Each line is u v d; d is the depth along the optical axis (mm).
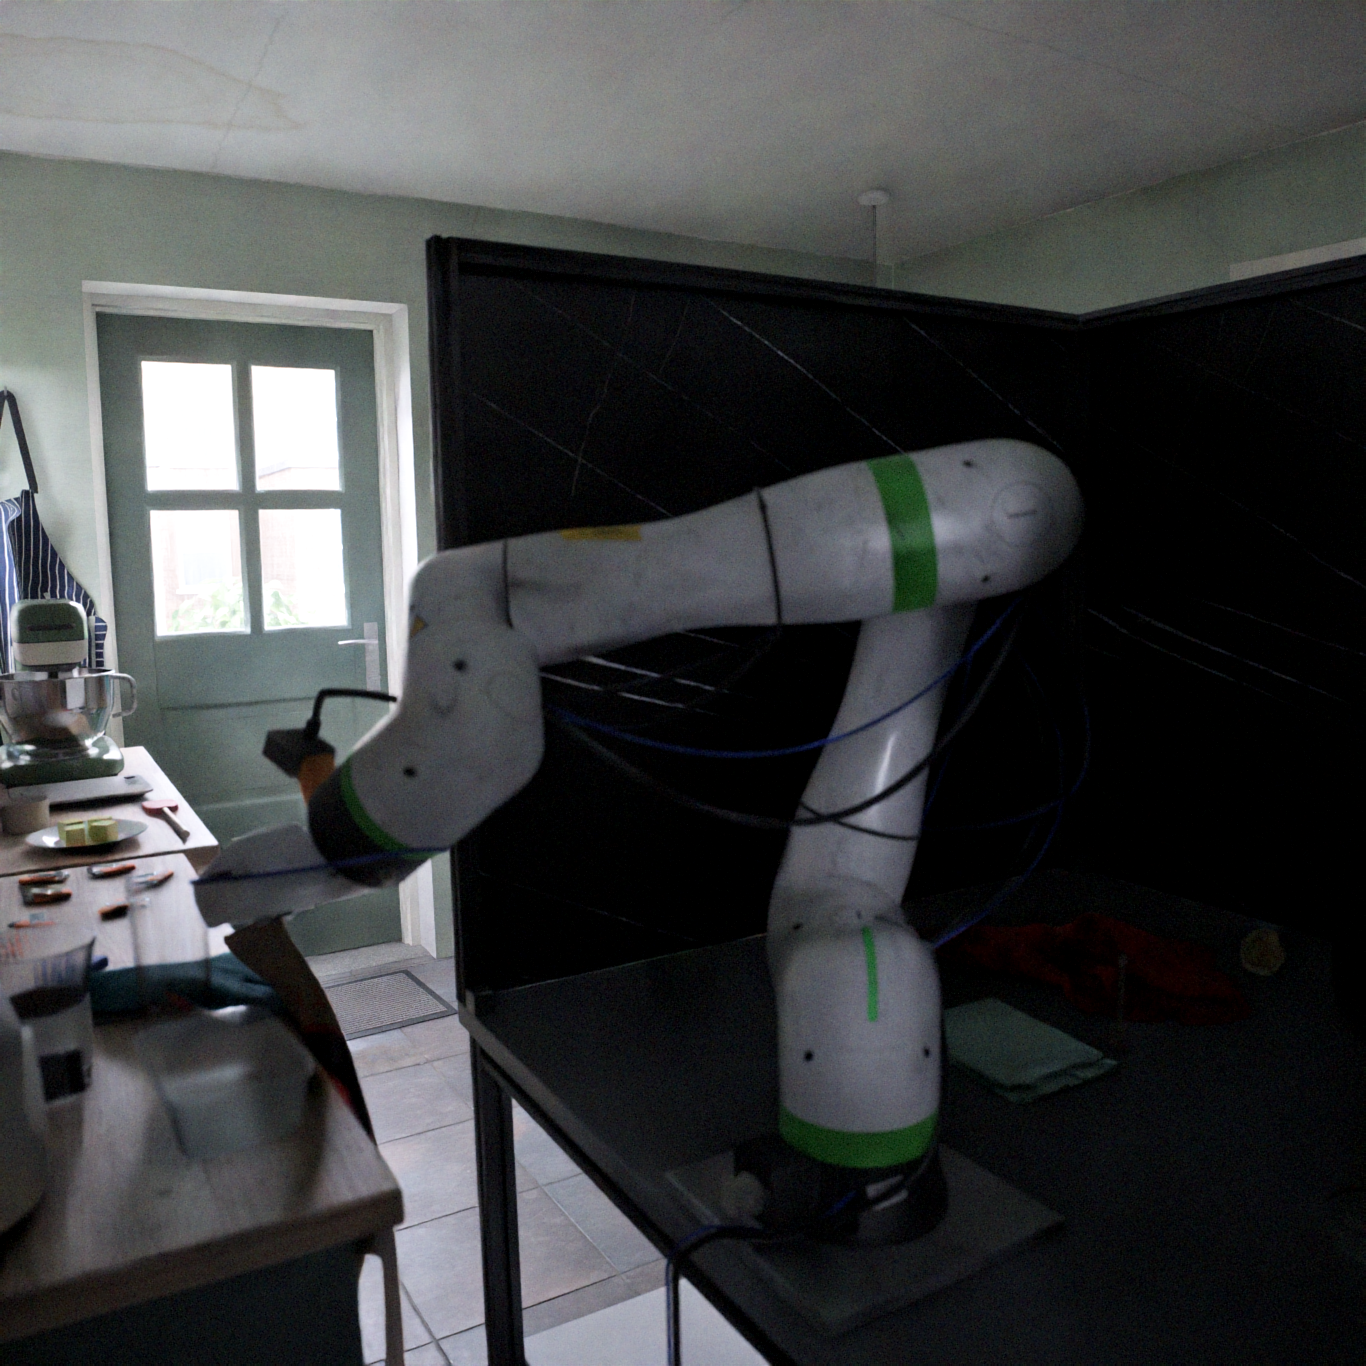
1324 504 1580
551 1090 1227
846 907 981
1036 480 863
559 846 1531
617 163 3191
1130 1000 1383
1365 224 2880
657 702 1586
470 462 1420
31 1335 636
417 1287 2034
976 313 1774
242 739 3551
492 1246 1479
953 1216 953
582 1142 1159
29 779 2024
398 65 2486
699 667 924
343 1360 736
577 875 1548
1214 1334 813
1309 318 1575
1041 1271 897
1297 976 1488
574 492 1494
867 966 899
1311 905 1641
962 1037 1298
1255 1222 949
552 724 1509
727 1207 922
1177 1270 890
